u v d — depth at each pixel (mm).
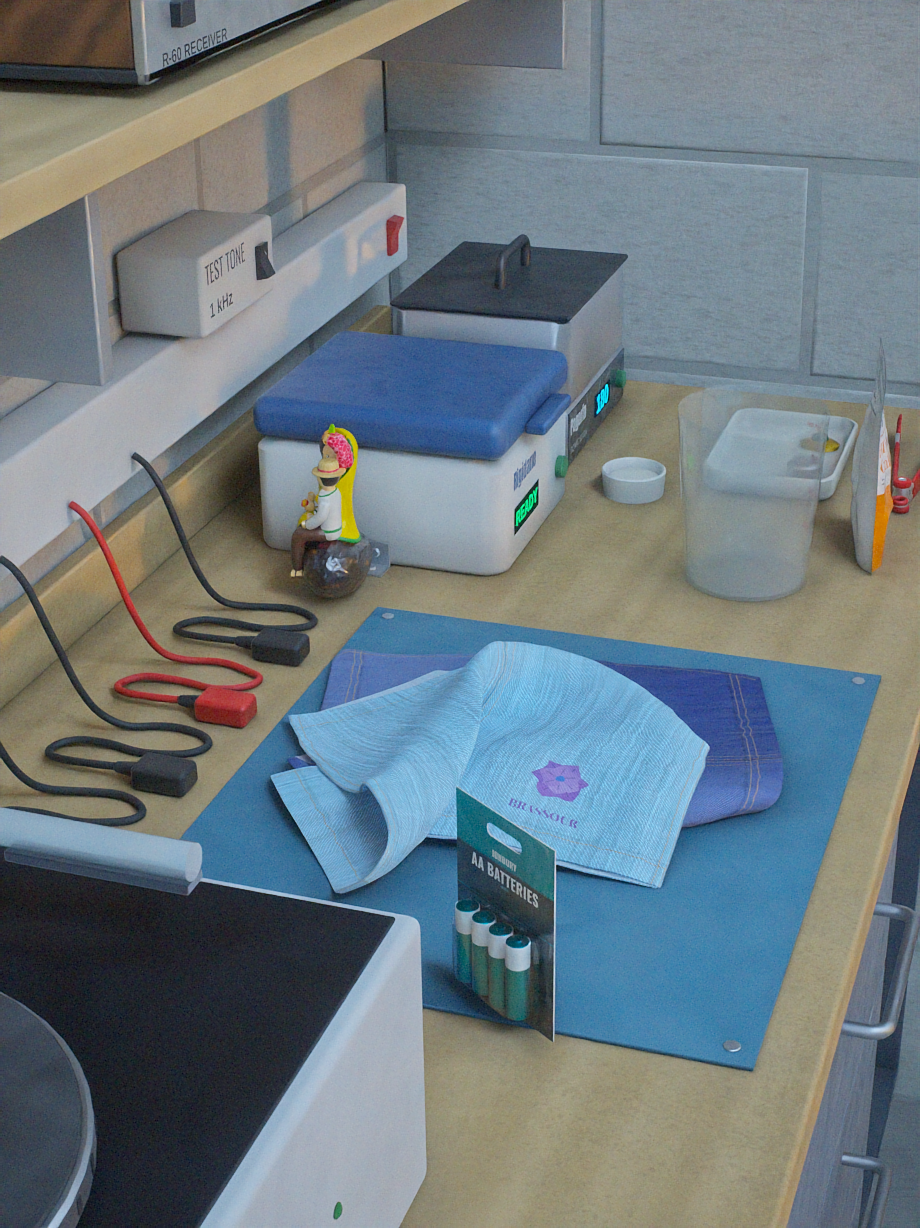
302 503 1633
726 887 1261
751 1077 1100
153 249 1600
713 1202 1013
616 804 1308
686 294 2110
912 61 1938
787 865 1282
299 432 1678
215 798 1365
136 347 1602
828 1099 1335
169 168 1673
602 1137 1058
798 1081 1096
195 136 1100
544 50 1864
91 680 1527
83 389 1516
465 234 2161
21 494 1409
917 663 1533
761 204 2044
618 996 1162
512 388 1692
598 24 2022
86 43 1074
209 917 959
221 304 1620
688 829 1322
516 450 1677
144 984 912
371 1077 921
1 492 1383
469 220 2153
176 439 1632
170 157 1672
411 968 958
